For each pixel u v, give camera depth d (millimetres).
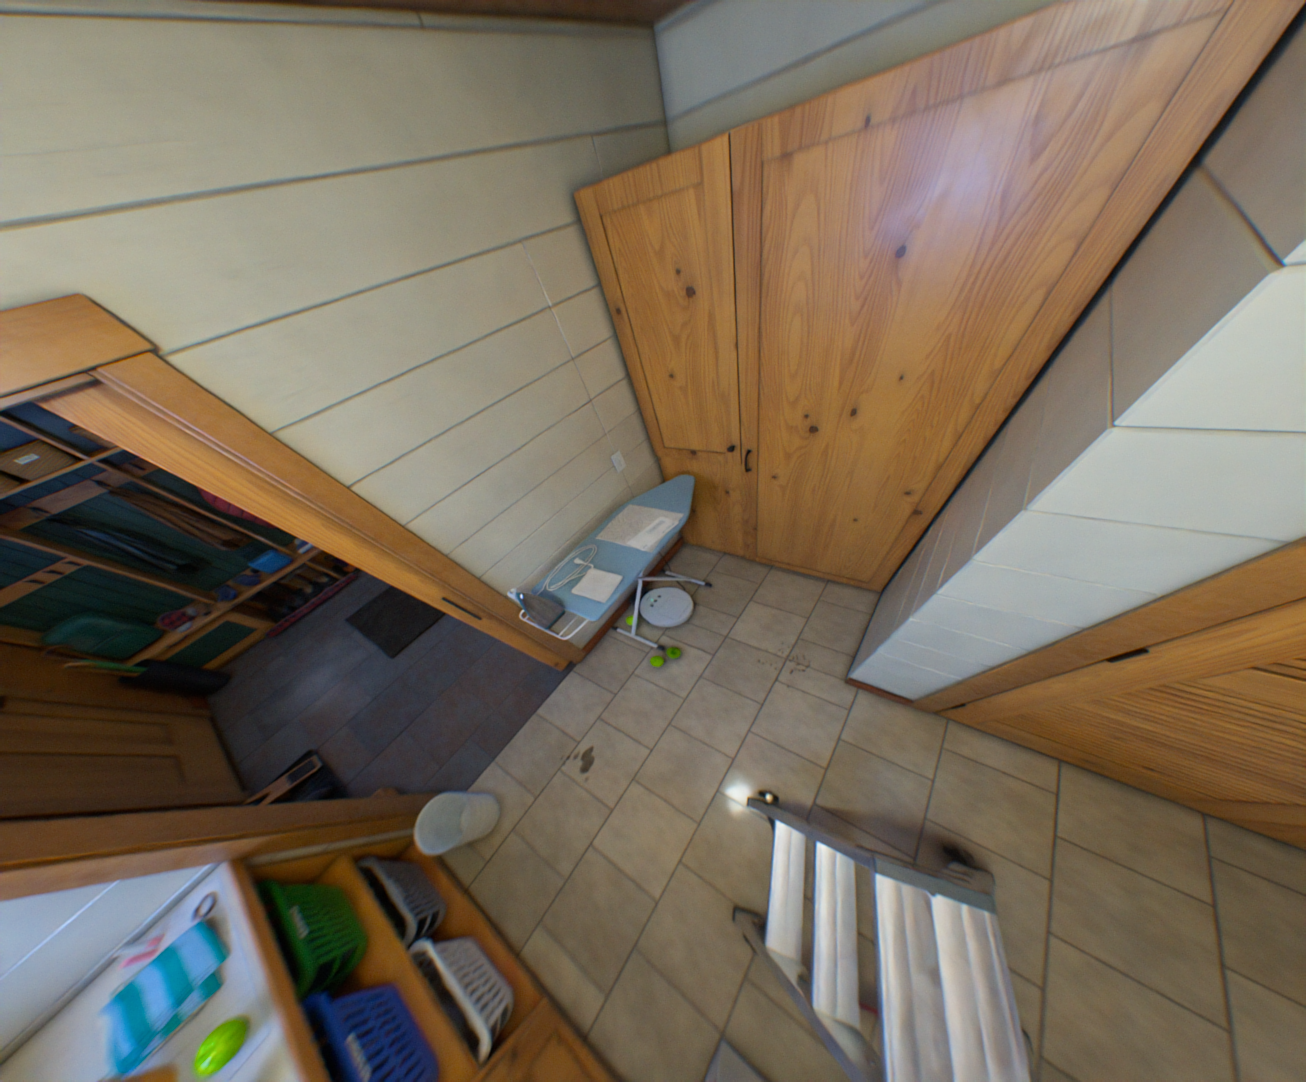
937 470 1229
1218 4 479
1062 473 514
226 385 673
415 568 1147
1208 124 546
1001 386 941
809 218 844
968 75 601
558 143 955
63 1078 756
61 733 1788
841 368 1094
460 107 777
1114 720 972
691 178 876
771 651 1897
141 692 2357
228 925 881
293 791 1952
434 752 1930
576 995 1205
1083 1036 951
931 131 668
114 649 2397
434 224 819
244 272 639
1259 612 548
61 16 453
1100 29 525
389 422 901
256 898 938
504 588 1427
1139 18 507
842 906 895
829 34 913
